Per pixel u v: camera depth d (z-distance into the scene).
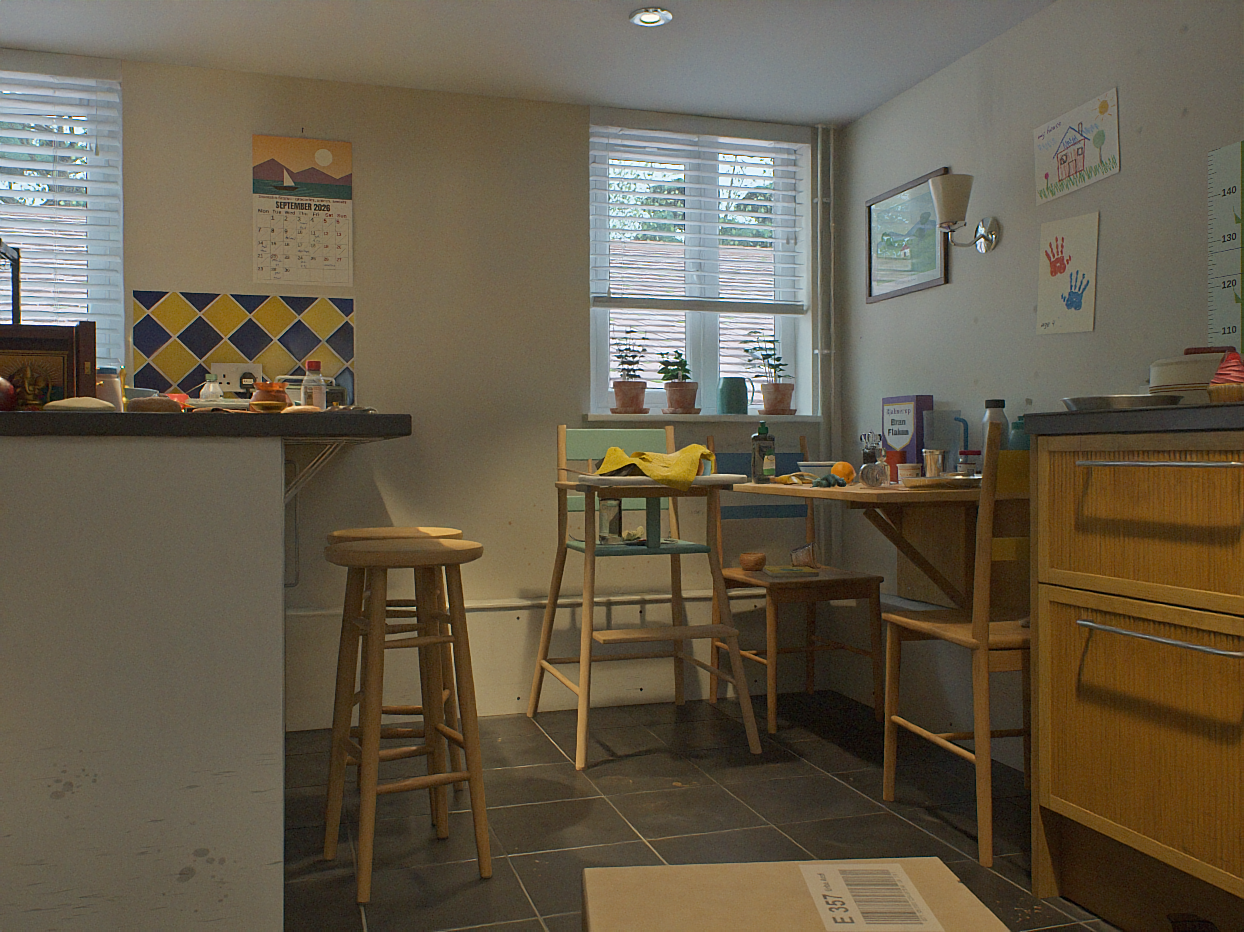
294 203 3.299
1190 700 1.642
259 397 2.243
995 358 3.025
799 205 3.869
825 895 1.371
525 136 3.520
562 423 3.559
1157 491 1.701
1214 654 1.553
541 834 2.319
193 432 1.756
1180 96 2.398
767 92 3.464
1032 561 1.982
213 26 2.917
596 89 3.428
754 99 3.532
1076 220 2.711
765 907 1.336
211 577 1.787
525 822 2.396
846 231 3.825
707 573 3.715
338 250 3.336
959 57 3.169
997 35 3.004
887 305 3.567
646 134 3.714
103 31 2.950
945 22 2.912
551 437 3.548
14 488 1.700
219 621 1.791
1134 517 1.747
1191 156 2.369
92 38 2.999
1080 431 1.844
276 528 1.817
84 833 1.731
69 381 2.064
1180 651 1.661
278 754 1.819
